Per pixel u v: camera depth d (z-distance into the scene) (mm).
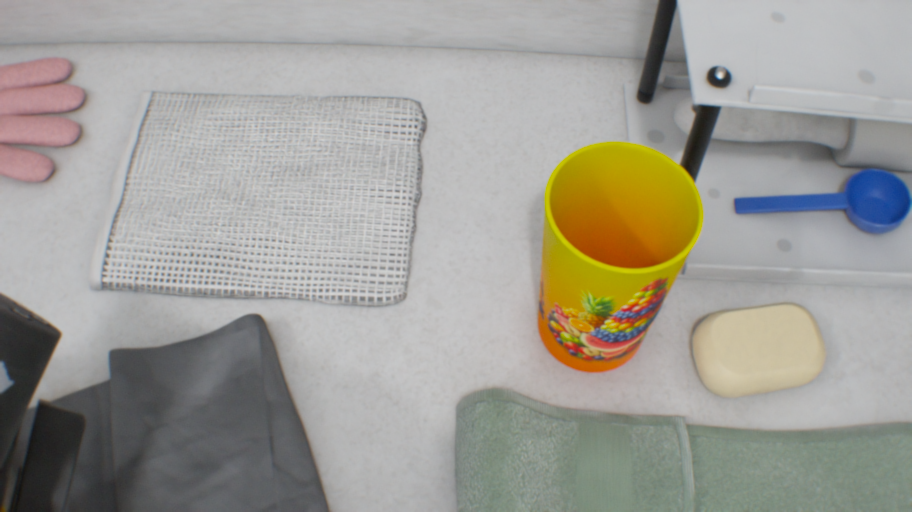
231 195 645
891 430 562
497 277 628
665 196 539
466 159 676
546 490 531
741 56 506
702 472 552
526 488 517
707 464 554
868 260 637
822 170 677
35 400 571
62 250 629
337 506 545
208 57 722
